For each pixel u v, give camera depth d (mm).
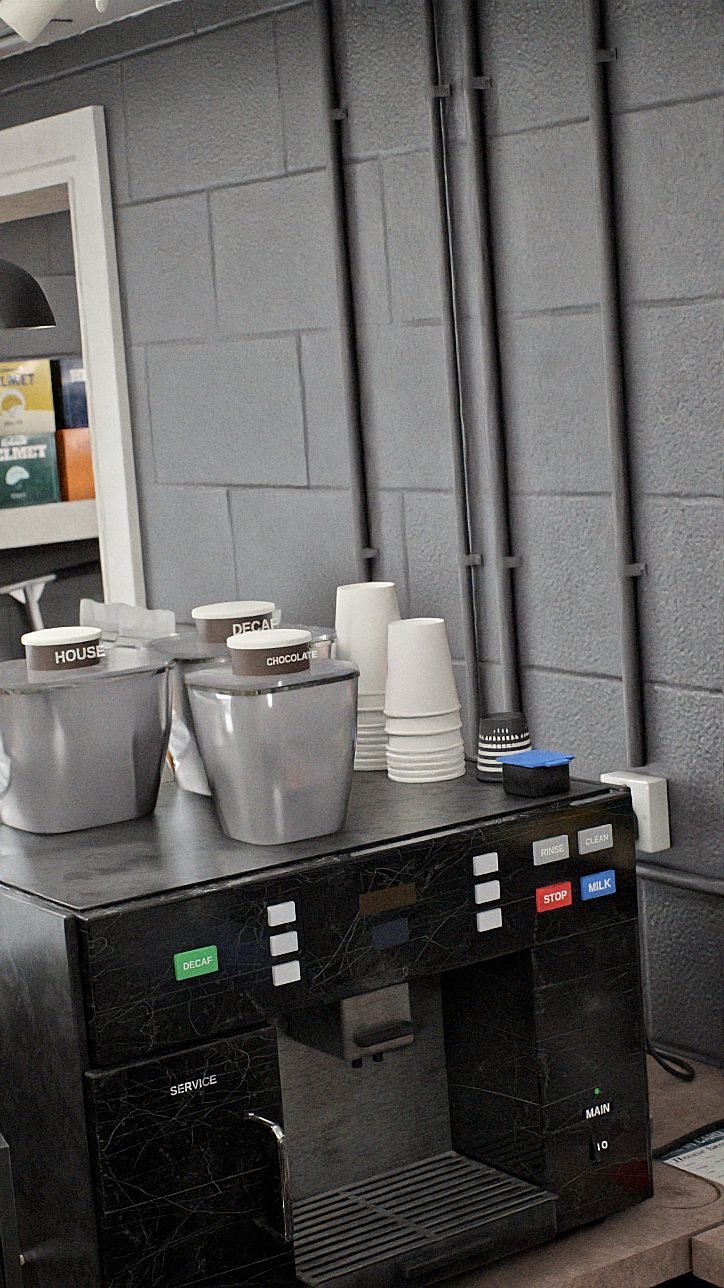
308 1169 2153
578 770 2805
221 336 3359
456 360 2881
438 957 2029
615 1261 2135
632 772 2721
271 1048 1925
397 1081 2207
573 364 2706
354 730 2049
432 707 2249
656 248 2559
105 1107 1834
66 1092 1867
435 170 2845
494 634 2909
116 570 3690
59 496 5937
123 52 3482
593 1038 2154
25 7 2259
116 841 2088
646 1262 2158
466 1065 2213
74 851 2059
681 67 2485
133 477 3634
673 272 2541
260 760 1996
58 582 6255
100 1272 1866
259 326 3269
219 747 2025
